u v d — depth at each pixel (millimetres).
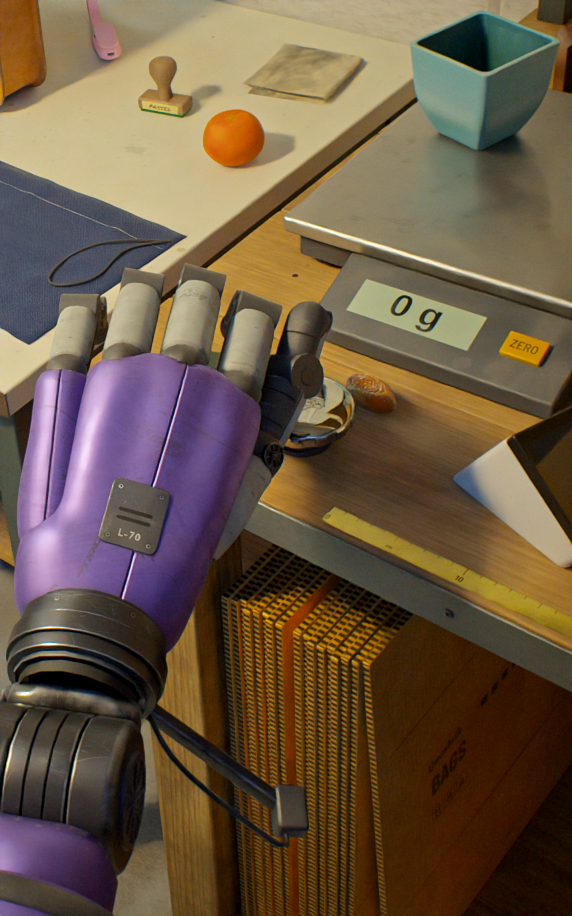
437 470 999
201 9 1838
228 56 1722
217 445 845
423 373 1074
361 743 1205
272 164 1509
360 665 1141
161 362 862
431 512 967
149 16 1842
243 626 1223
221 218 1439
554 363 1027
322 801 1278
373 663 1138
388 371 1091
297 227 1184
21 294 1373
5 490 1418
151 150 1566
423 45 1222
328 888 1359
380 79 1625
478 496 966
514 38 1222
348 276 1136
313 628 1172
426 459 1009
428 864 1360
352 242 1153
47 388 868
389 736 1204
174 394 851
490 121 1191
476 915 1474
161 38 1786
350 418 1007
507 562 923
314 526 975
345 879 1323
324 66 1650
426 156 1233
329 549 972
